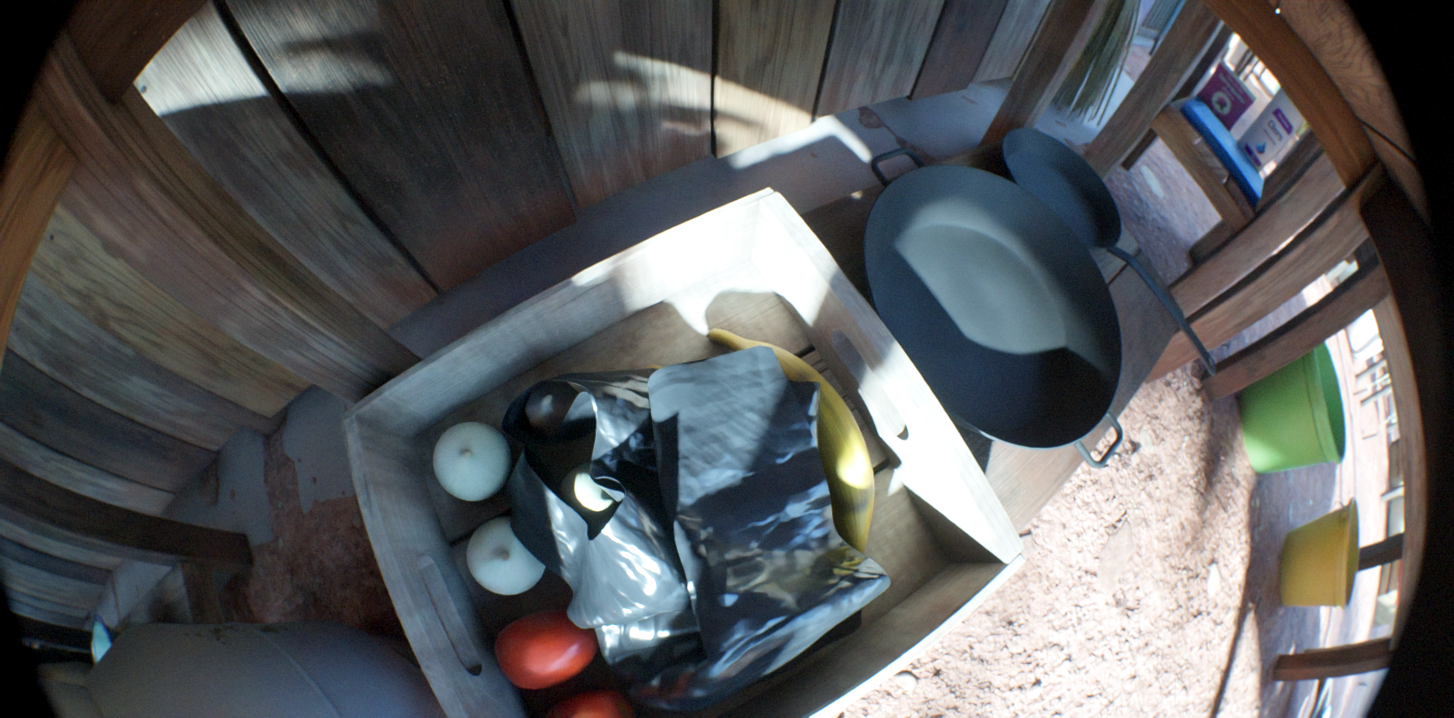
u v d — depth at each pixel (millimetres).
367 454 286
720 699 252
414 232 426
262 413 457
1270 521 425
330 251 369
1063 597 436
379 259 424
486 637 310
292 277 224
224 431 416
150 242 101
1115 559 440
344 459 492
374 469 287
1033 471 378
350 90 251
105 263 135
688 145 552
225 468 472
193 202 122
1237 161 330
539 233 549
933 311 432
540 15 301
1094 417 327
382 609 430
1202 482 475
